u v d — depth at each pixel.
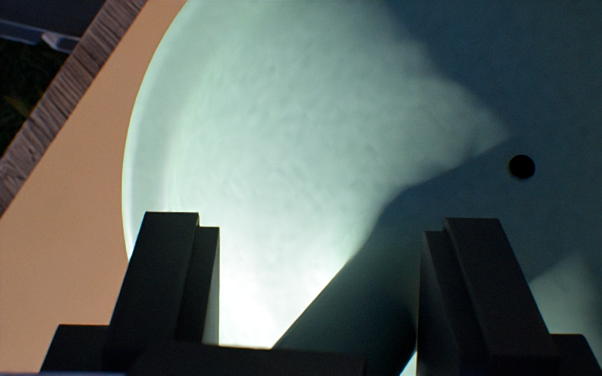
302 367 0.079
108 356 0.118
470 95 0.177
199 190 0.194
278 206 0.185
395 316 0.154
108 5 0.651
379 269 0.161
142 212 0.206
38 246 0.657
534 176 0.176
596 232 0.177
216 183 0.191
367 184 0.179
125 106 0.641
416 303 0.160
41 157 0.662
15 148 0.669
